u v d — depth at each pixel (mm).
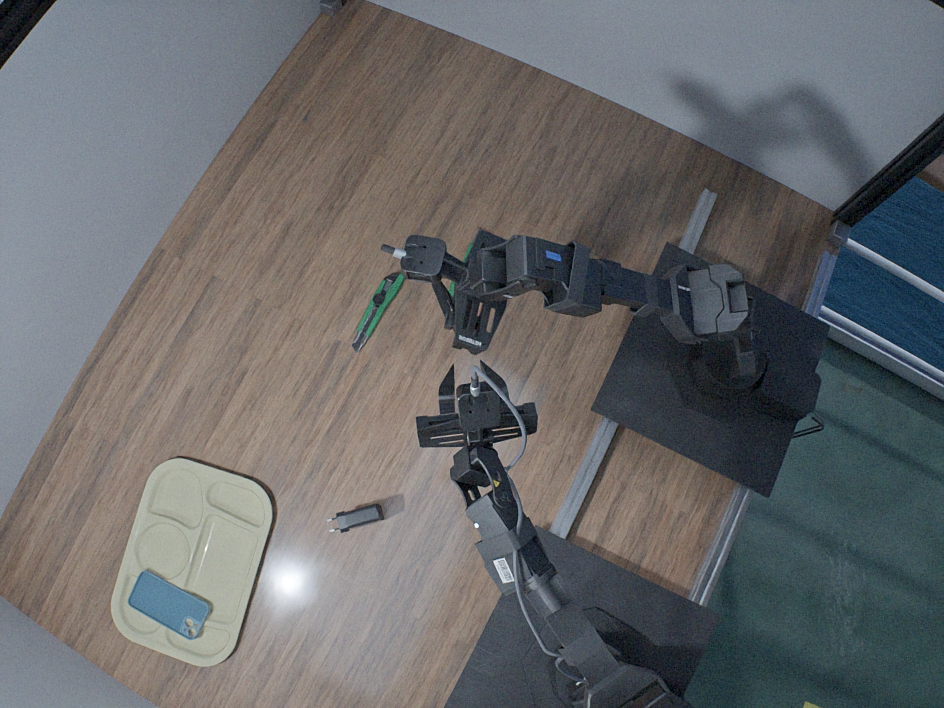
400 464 1240
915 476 2154
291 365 1281
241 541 1197
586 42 1302
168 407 1257
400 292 1320
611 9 1186
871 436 2187
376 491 1228
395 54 1456
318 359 1285
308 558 1196
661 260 1307
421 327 1304
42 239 1010
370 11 1486
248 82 1363
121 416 1251
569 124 1418
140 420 1250
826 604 2049
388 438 1251
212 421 1252
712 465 1212
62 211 1026
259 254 1335
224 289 1316
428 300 1317
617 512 1226
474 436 793
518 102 1429
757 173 1401
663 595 1155
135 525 1180
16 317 1028
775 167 1360
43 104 876
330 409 1262
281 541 1202
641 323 1275
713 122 1335
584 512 1225
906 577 2069
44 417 1217
